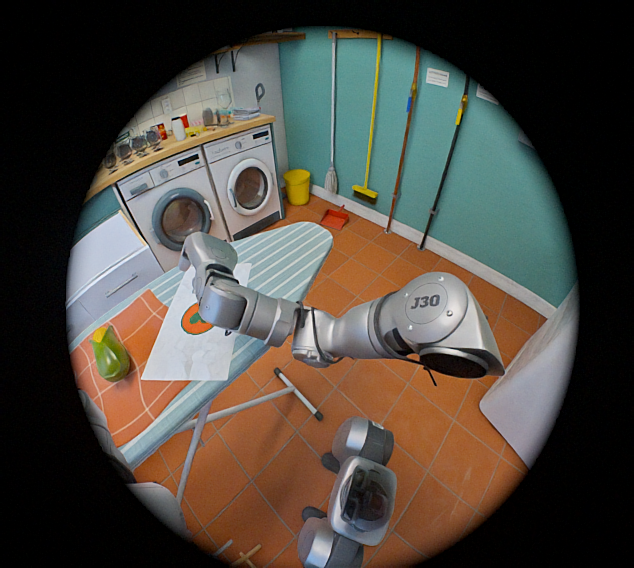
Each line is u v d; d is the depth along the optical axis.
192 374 0.394
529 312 1.584
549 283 1.432
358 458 0.417
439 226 1.871
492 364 0.165
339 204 2.527
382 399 1.234
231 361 0.413
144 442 0.321
